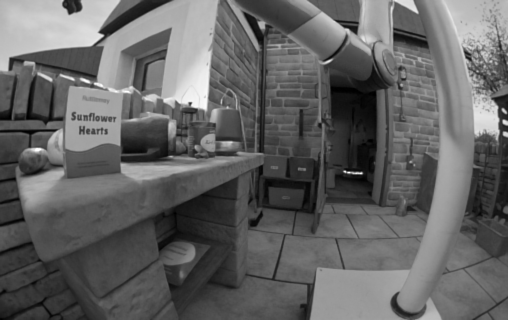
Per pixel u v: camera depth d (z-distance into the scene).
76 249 0.118
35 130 0.271
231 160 0.578
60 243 0.099
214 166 0.456
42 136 0.285
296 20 0.220
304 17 0.215
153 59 1.747
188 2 1.300
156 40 1.563
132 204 0.209
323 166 1.588
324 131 1.481
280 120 2.535
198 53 1.296
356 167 4.977
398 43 1.896
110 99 0.249
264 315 0.678
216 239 0.874
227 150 0.712
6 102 0.148
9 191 0.172
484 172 1.064
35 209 0.080
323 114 1.489
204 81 1.296
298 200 2.166
